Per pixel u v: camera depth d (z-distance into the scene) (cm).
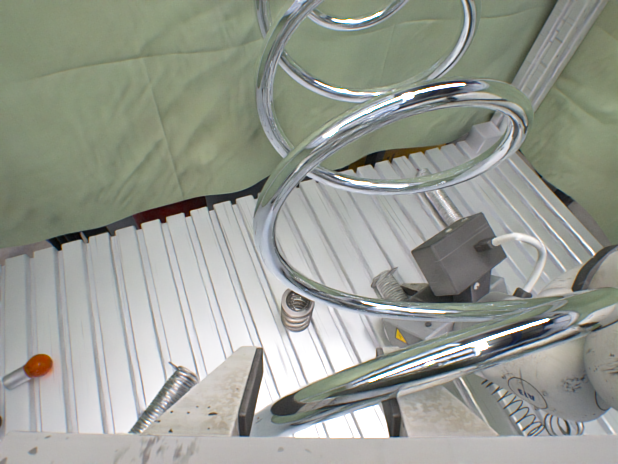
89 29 32.9
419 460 6.2
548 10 52.8
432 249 31.4
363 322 46.7
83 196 45.7
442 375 9.0
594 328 9.8
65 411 38.2
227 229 52.4
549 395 26.9
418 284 46.7
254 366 11.8
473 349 9.0
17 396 38.5
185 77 39.8
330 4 39.3
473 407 42.9
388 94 13.2
